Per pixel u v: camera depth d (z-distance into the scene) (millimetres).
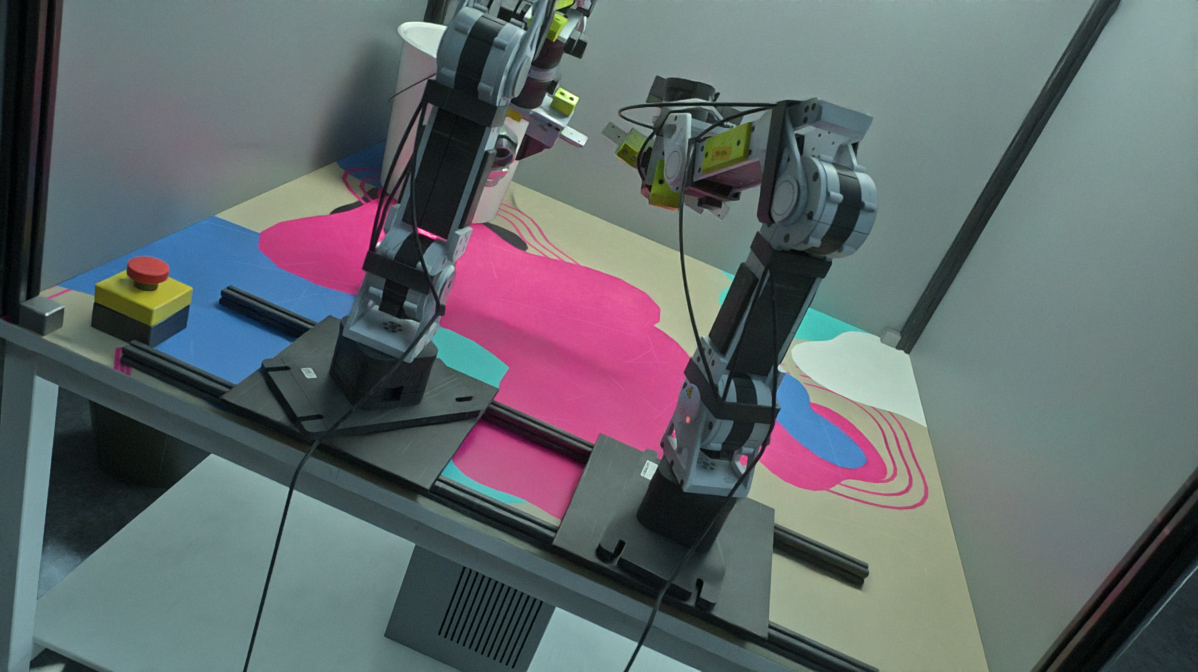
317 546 1481
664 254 1779
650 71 1696
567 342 1315
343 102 1528
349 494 932
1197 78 1106
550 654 1457
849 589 1036
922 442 1447
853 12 1585
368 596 1429
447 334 1214
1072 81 1528
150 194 1106
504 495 964
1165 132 1127
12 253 890
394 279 901
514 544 903
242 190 1320
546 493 992
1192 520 743
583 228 1746
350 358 943
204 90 1124
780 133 828
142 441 1698
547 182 1822
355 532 1538
